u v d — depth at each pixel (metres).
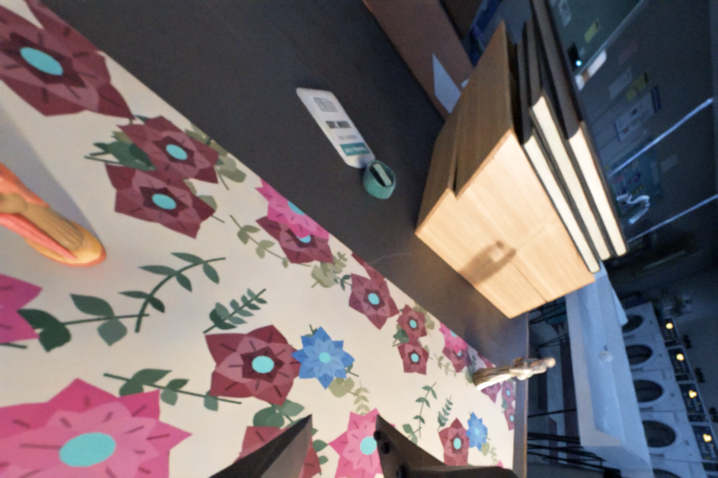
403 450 0.084
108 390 0.116
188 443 0.130
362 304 0.228
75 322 0.113
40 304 0.108
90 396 0.112
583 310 1.285
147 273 0.133
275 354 0.168
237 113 0.187
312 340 0.188
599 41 5.473
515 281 0.356
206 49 0.181
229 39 0.195
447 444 0.265
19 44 0.120
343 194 0.241
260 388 0.158
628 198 4.298
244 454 0.145
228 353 0.150
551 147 0.203
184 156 0.157
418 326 0.274
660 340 3.038
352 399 0.200
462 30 0.603
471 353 0.336
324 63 0.263
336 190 0.236
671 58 3.366
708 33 3.130
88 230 0.119
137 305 0.128
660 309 3.204
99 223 0.125
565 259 0.310
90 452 0.109
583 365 1.080
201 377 0.139
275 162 0.199
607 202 0.233
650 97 3.717
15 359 0.101
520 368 0.263
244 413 0.149
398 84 0.358
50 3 0.131
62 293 0.113
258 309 0.167
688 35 3.180
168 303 0.137
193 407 0.134
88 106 0.132
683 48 3.273
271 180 0.194
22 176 0.112
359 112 0.285
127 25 0.151
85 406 0.110
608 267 6.431
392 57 0.363
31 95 0.119
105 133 0.134
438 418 0.264
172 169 0.151
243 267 0.166
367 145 0.282
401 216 0.296
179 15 0.173
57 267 0.113
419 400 0.251
